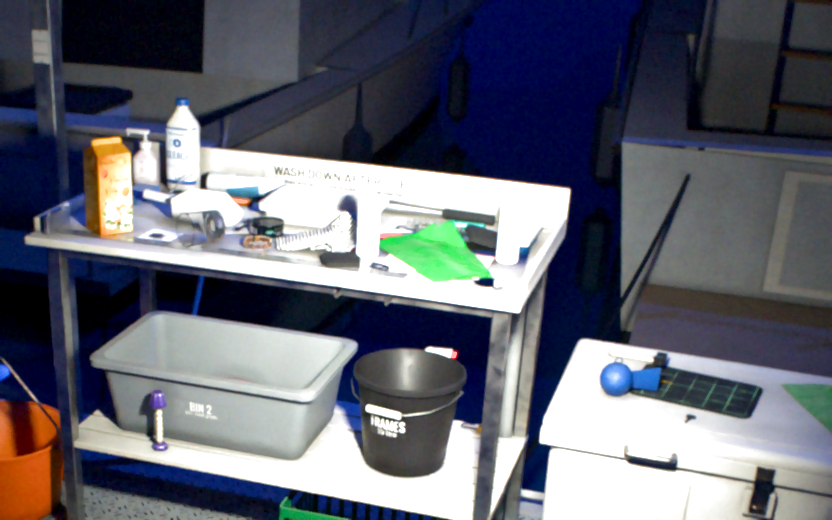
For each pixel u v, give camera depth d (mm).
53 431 3700
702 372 3128
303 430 3253
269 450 3300
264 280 2953
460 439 3440
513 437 3461
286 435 3252
